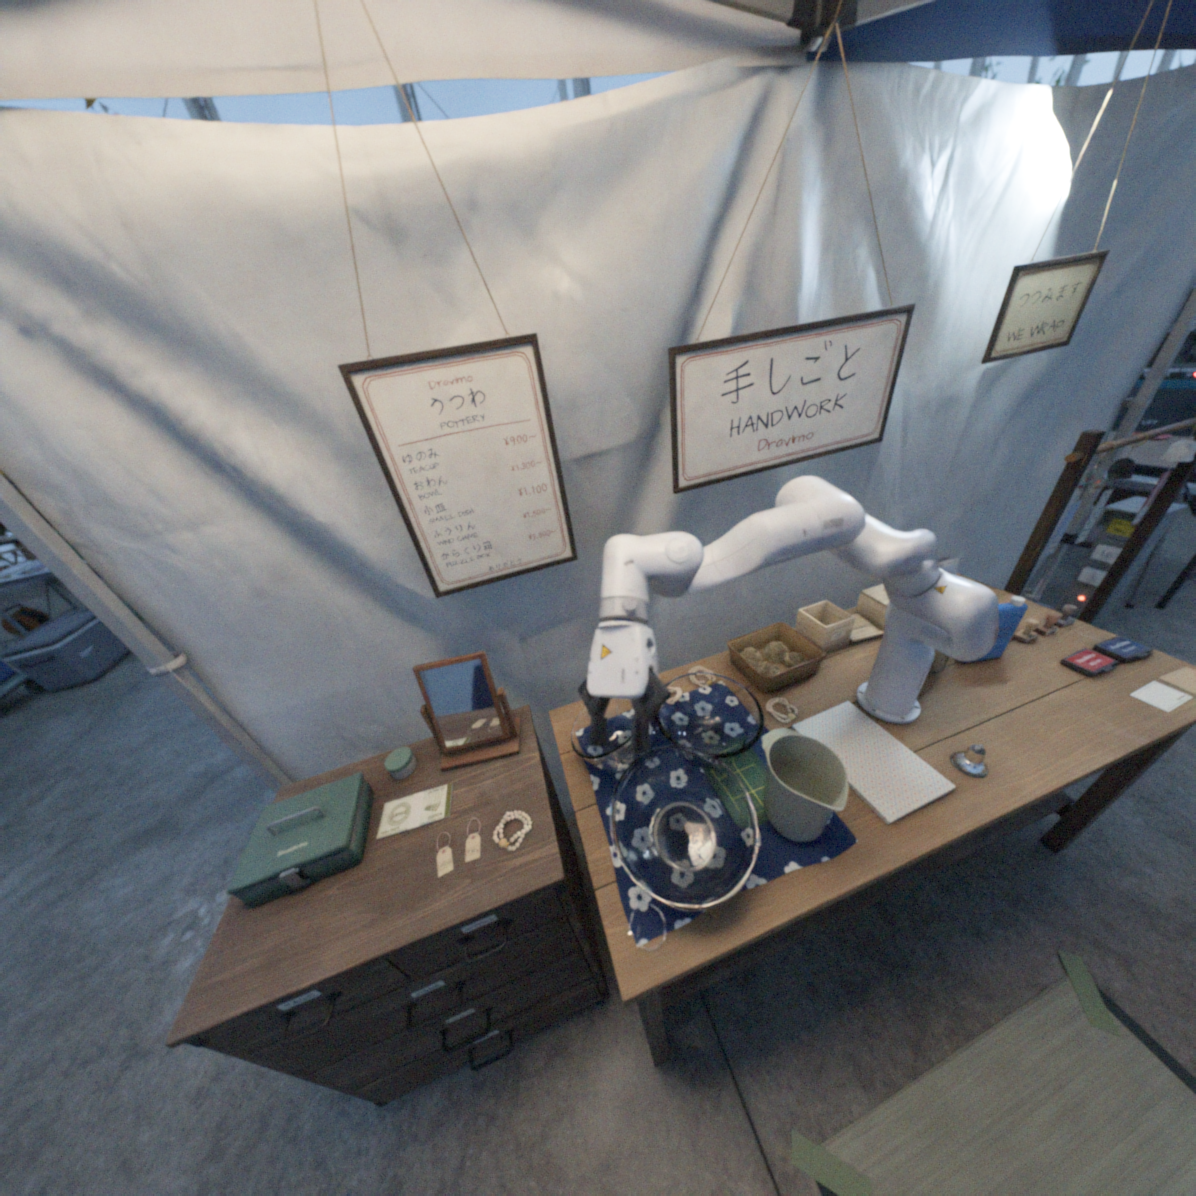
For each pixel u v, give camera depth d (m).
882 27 0.676
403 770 0.879
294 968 0.620
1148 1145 0.795
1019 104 0.810
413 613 0.983
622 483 0.966
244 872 0.690
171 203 0.538
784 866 0.685
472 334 0.721
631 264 0.738
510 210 0.653
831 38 0.663
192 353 0.643
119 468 0.660
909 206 0.828
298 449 0.745
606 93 0.620
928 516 1.341
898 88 0.739
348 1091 0.855
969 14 0.705
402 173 0.585
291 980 0.608
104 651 3.073
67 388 0.612
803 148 0.732
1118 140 0.884
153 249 0.555
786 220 0.777
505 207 0.648
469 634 1.022
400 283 0.665
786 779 0.766
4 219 0.506
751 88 0.664
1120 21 0.774
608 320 0.768
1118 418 3.040
